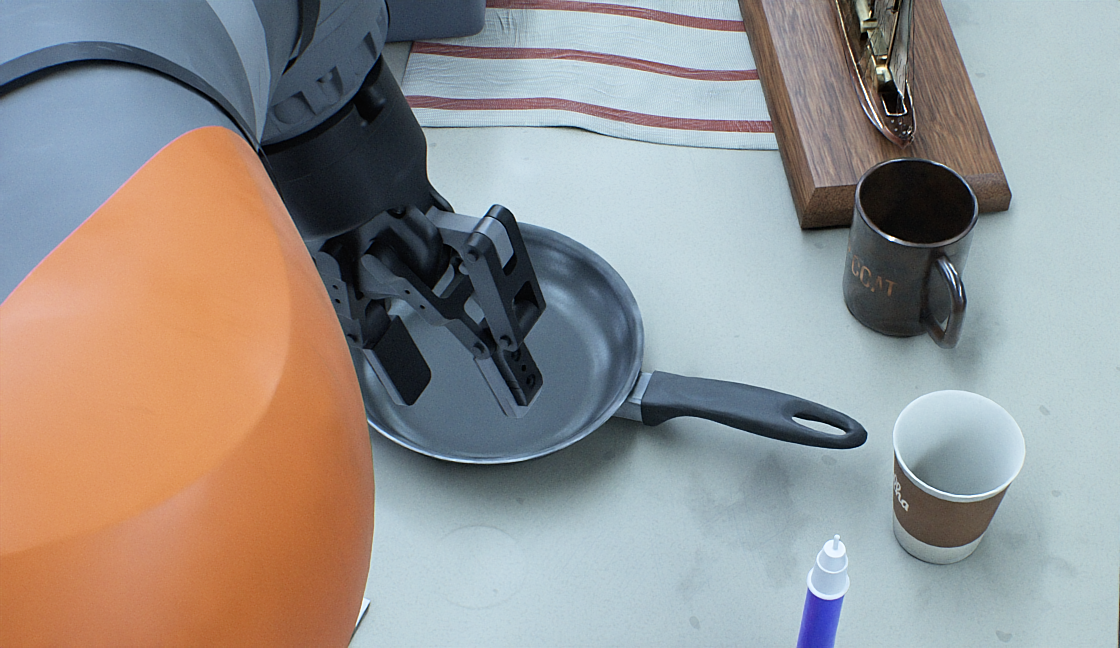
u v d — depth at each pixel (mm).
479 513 1330
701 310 1449
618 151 1539
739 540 1332
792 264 1482
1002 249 1507
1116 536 1355
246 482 401
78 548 379
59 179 451
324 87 790
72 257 420
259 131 600
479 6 1567
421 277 866
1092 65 1639
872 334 1447
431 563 1303
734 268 1475
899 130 1483
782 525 1342
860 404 1408
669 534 1331
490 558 1309
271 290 440
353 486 436
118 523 382
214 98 509
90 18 508
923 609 1310
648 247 1482
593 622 1286
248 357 418
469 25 1576
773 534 1337
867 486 1366
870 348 1439
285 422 415
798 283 1471
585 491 1347
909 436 1313
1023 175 1555
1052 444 1399
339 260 871
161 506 387
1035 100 1608
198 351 412
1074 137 1585
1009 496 1369
